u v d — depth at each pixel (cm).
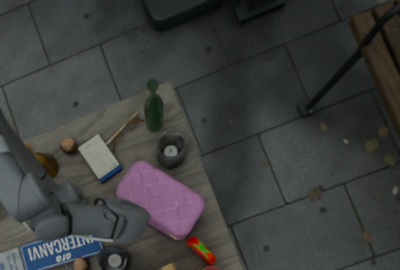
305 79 169.4
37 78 183.4
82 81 180.8
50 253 98.6
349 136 166.1
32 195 54.1
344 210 164.6
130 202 75.4
